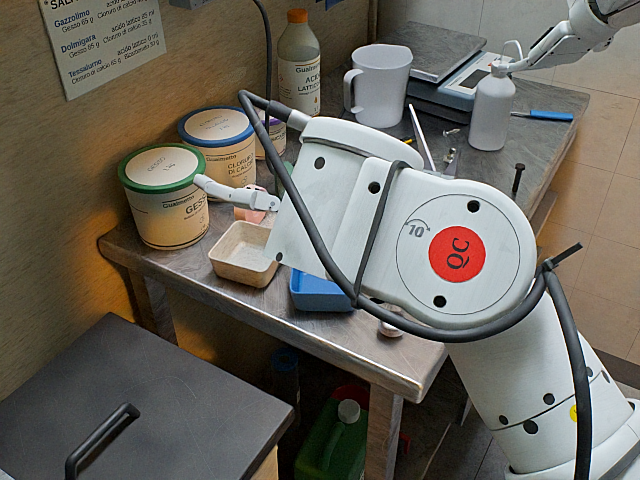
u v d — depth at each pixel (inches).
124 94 38.52
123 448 33.14
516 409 13.03
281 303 35.46
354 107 50.68
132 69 38.21
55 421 34.48
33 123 33.52
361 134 14.08
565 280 70.09
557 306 11.88
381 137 14.12
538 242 69.18
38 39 32.14
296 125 15.16
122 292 44.50
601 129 58.47
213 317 56.74
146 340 39.11
